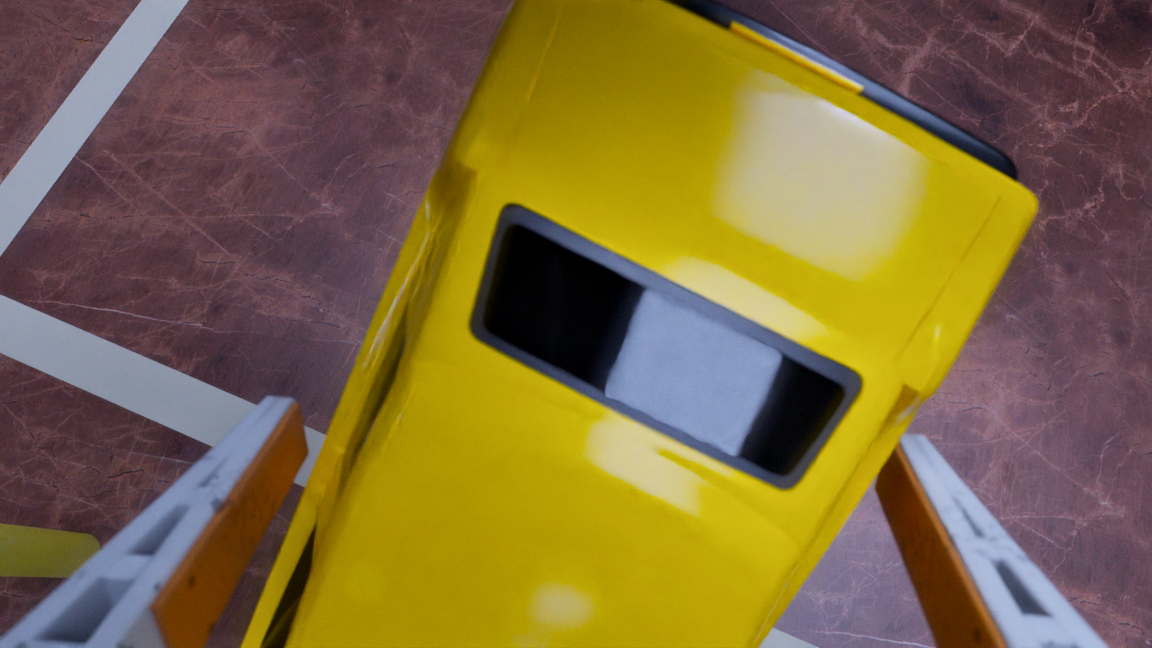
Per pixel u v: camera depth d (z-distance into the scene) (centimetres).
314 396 33.5
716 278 8.6
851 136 8.4
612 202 8.6
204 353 34.1
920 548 9.4
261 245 36.0
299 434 10.9
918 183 8.5
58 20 40.3
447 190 9.2
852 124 8.4
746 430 9.7
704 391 9.6
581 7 8.5
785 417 9.6
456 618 8.7
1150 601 31.0
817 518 8.4
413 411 8.2
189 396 33.4
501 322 9.7
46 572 28.3
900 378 8.7
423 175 37.4
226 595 9.0
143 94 38.8
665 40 8.4
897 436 9.6
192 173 37.2
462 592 8.6
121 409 33.2
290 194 36.9
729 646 8.4
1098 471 32.9
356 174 37.4
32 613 7.4
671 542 8.1
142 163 37.4
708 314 8.6
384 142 38.0
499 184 8.6
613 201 8.6
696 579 8.2
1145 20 41.4
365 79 39.3
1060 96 39.6
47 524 31.4
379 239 36.2
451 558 8.5
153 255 35.7
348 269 35.6
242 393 33.5
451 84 39.3
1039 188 37.7
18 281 35.2
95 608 7.8
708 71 8.4
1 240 35.8
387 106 38.8
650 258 8.6
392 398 8.4
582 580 8.3
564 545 8.2
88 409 33.1
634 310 9.5
